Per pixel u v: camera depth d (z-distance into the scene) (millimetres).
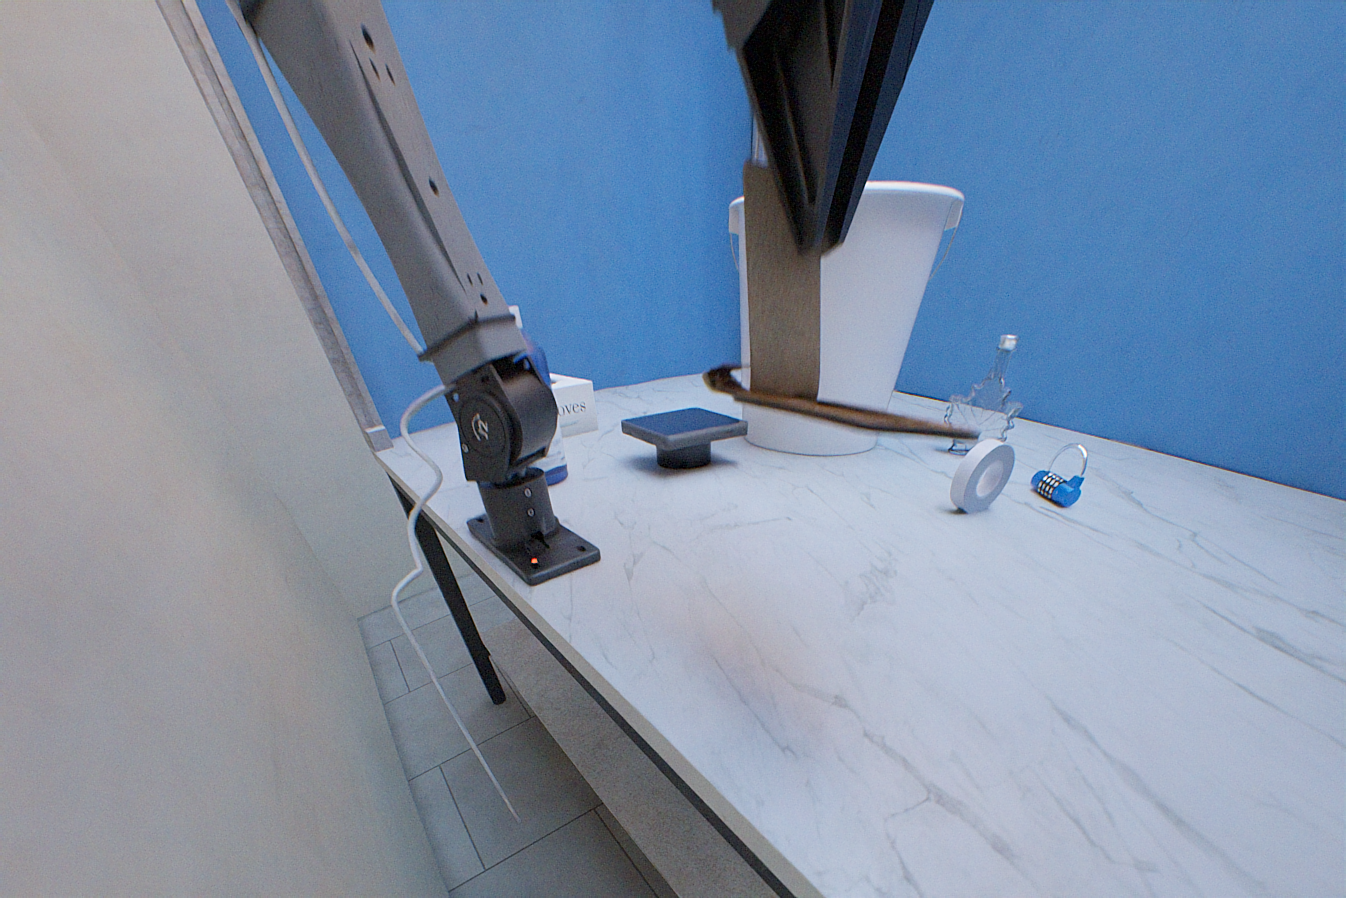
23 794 206
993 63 536
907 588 350
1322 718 245
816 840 211
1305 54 369
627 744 916
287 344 1120
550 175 678
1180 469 569
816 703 268
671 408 808
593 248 789
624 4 588
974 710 260
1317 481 510
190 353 1022
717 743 251
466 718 1322
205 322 1003
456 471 617
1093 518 447
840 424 154
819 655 297
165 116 780
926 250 413
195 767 357
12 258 431
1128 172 502
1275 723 244
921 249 409
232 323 1032
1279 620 317
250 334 1065
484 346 276
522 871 1002
